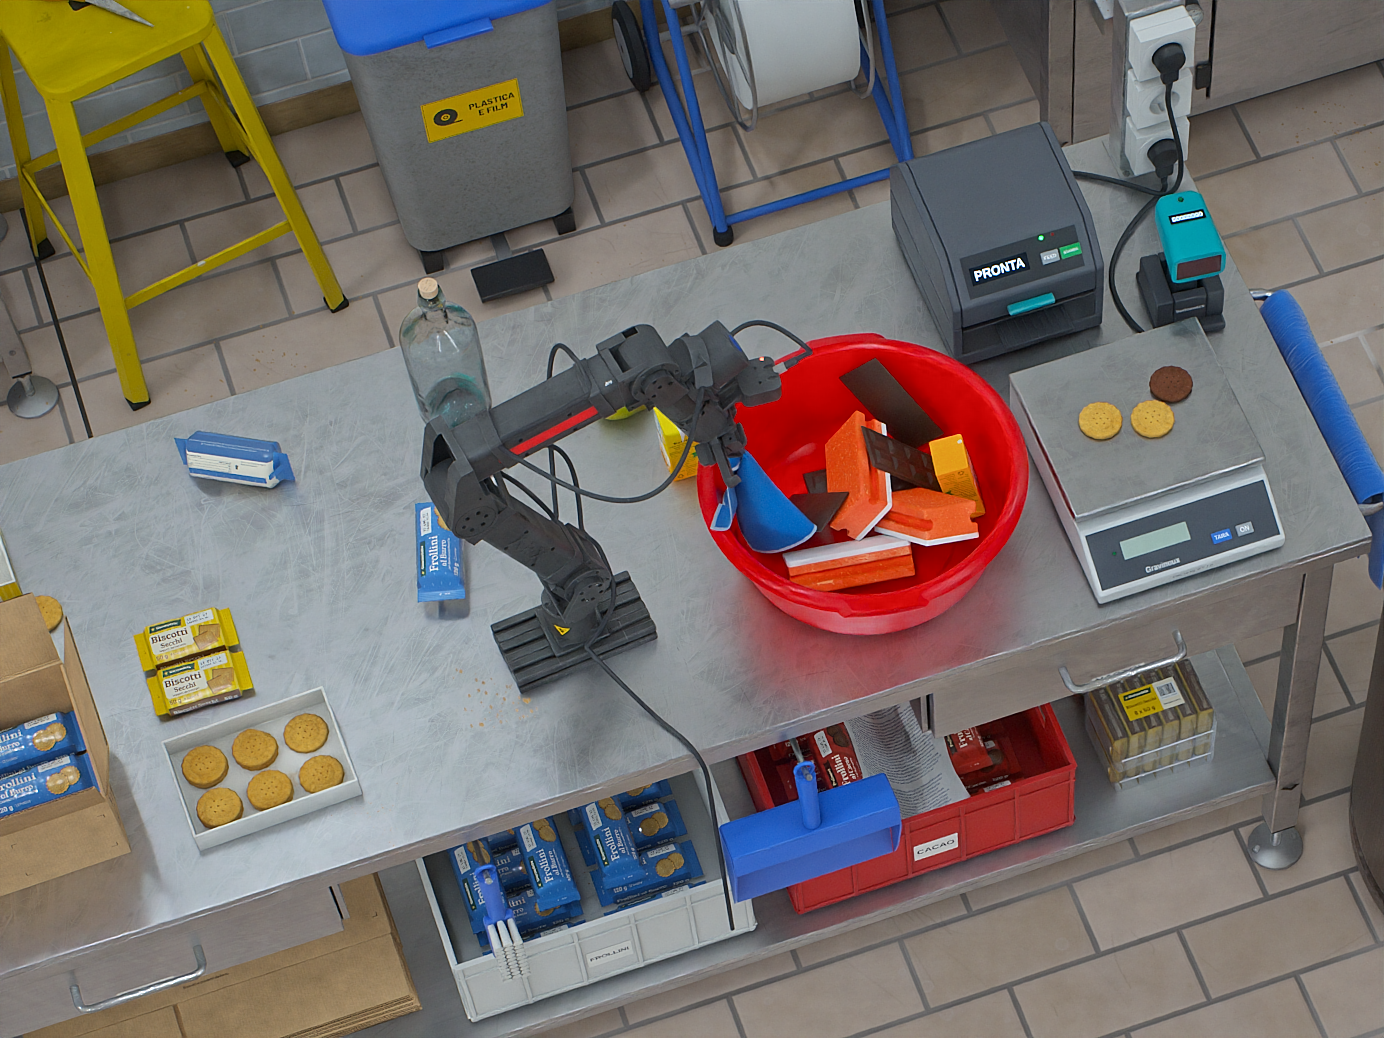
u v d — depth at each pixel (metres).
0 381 5.457
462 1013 4.665
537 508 4.296
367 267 5.548
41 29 4.942
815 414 4.306
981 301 4.275
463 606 4.232
